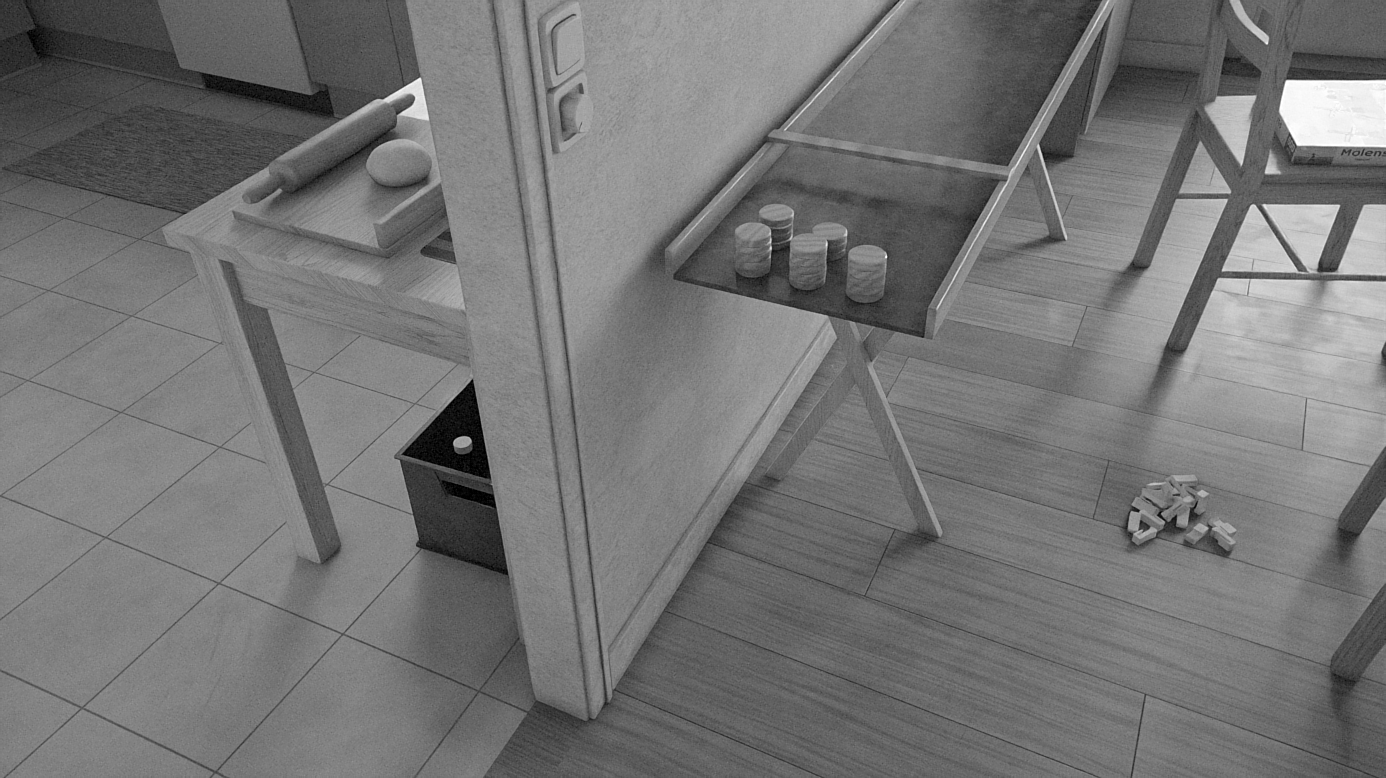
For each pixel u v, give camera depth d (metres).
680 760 1.775
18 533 2.263
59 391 2.641
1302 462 2.282
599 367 1.548
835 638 1.957
